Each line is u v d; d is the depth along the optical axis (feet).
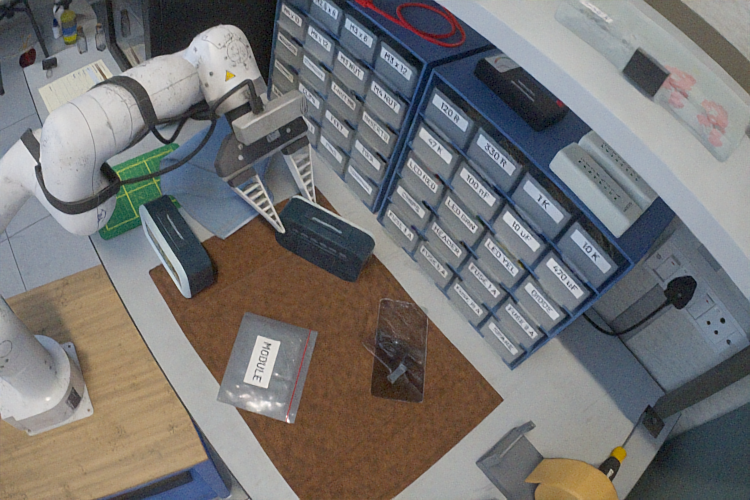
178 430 2.284
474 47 1.999
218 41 1.843
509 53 1.124
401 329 2.322
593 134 1.707
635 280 2.361
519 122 1.777
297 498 1.831
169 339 2.074
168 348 2.051
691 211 0.929
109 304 2.547
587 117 1.044
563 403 2.285
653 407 2.342
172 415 2.317
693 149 1.003
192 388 1.984
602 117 1.012
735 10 1.362
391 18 1.961
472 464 2.045
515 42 1.095
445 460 2.035
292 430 1.971
